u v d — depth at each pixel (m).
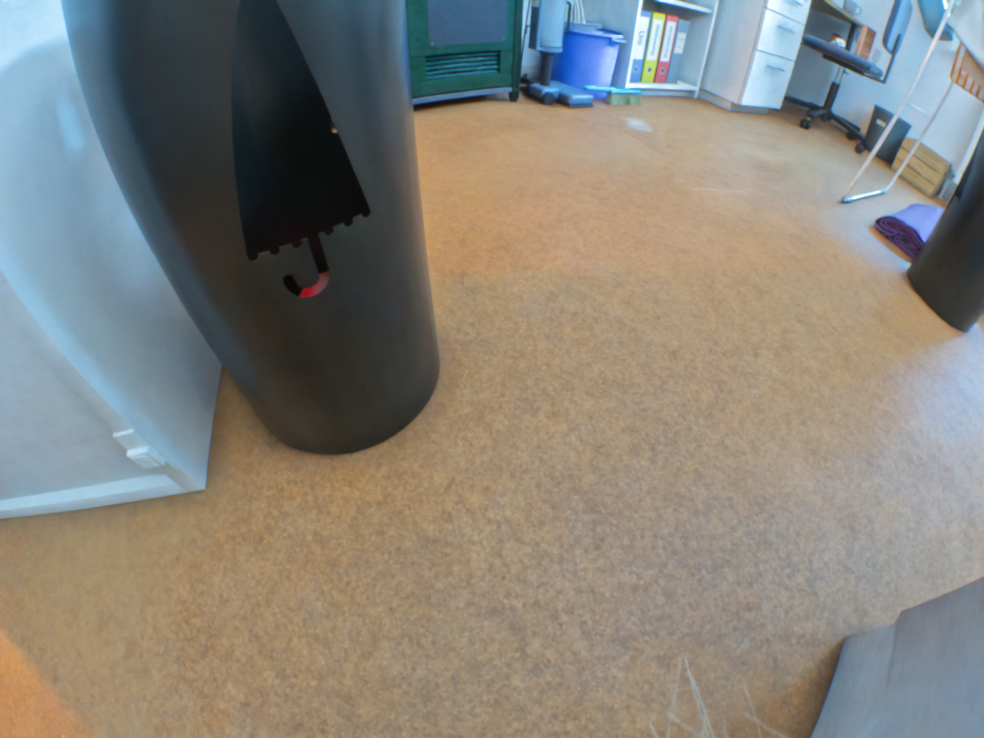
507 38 1.115
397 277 0.331
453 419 0.477
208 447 0.430
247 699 0.268
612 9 1.281
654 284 0.651
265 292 0.258
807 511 0.401
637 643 0.324
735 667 0.301
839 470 0.434
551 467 0.442
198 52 0.135
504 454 0.450
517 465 0.442
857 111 1.712
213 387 0.476
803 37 1.356
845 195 0.962
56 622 0.256
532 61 1.544
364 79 0.206
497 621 0.338
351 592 0.348
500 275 0.648
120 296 0.296
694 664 0.307
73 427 0.283
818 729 0.237
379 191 0.267
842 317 0.631
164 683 0.257
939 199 1.390
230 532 0.372
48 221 0.191
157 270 0.369
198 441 0.409
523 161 0.947
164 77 0.136
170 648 0.283
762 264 0.716
